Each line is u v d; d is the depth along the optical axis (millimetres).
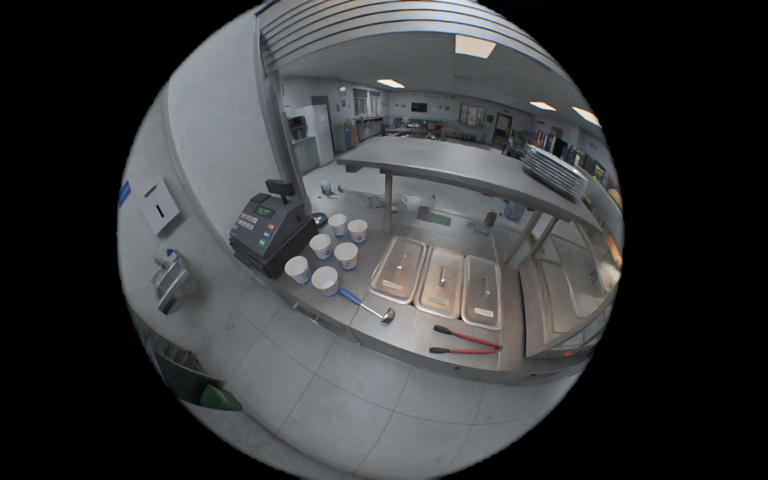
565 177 177
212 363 819
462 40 1023
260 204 672
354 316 495
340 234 768
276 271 596
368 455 441
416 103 7778
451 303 501
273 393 781
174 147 313
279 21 243
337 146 5583
